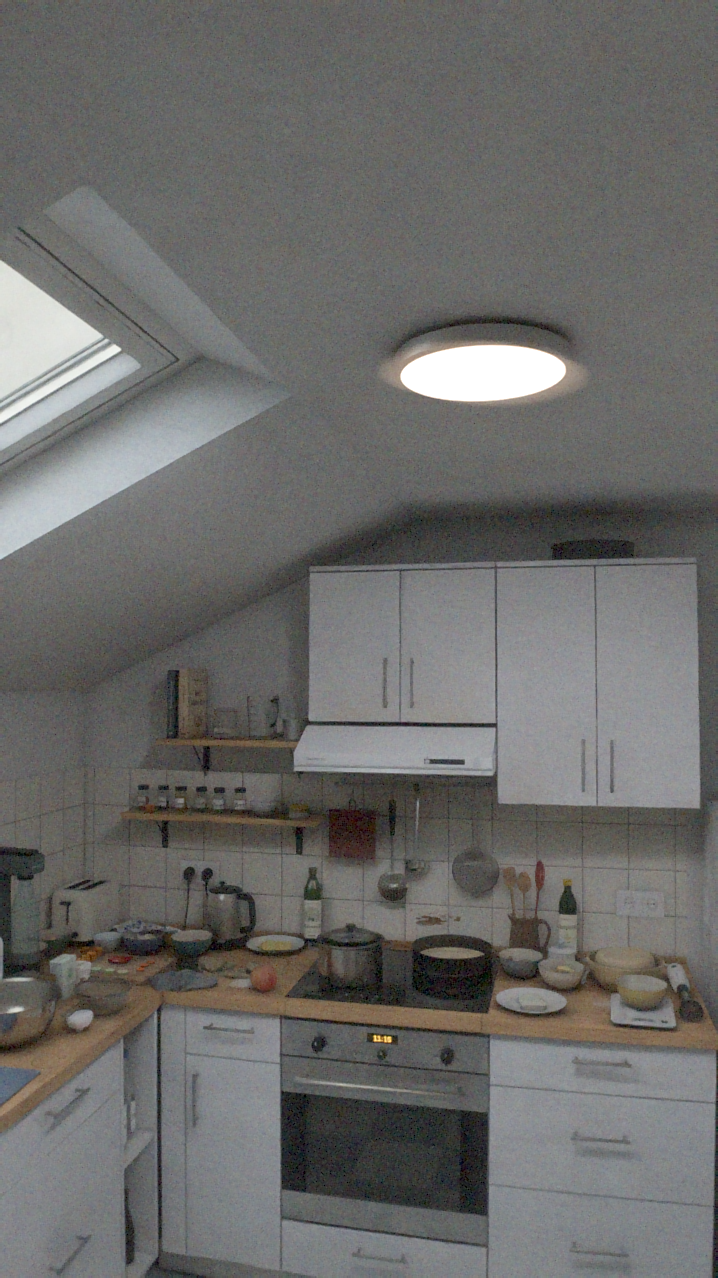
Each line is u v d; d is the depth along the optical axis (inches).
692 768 102.00
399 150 36.16
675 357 59.80
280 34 29.28
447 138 35.29
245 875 126.33
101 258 52.06
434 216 41.54
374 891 122.06
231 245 44.44
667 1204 89.80
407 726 110.15
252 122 34.23
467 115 33.75
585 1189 91.74
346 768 104.90
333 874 123.47
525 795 106.11
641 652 103.96
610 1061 91.93
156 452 70.13
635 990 93.59
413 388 61.82
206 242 44.10
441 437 80.74
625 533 117.25
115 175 37.90
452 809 120.26
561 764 105.36
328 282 48.76
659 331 55.28
